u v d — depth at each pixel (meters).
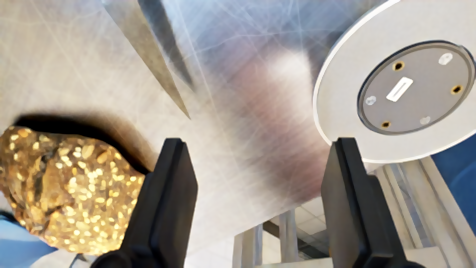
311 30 0.106
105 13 0.107
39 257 0.284
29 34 0.116
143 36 0.102
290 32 0.108
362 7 0.099
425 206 0.358
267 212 0.203
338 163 0.084
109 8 0.095
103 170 0.149
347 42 0.087
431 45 0.085
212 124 0.145
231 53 0.116
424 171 0.393
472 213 1.020
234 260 0.424
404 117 0.104
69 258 0.301
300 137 0.147
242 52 0.115
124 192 0.159
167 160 0.087
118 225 0.163
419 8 0.078
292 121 0.140
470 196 1.032
